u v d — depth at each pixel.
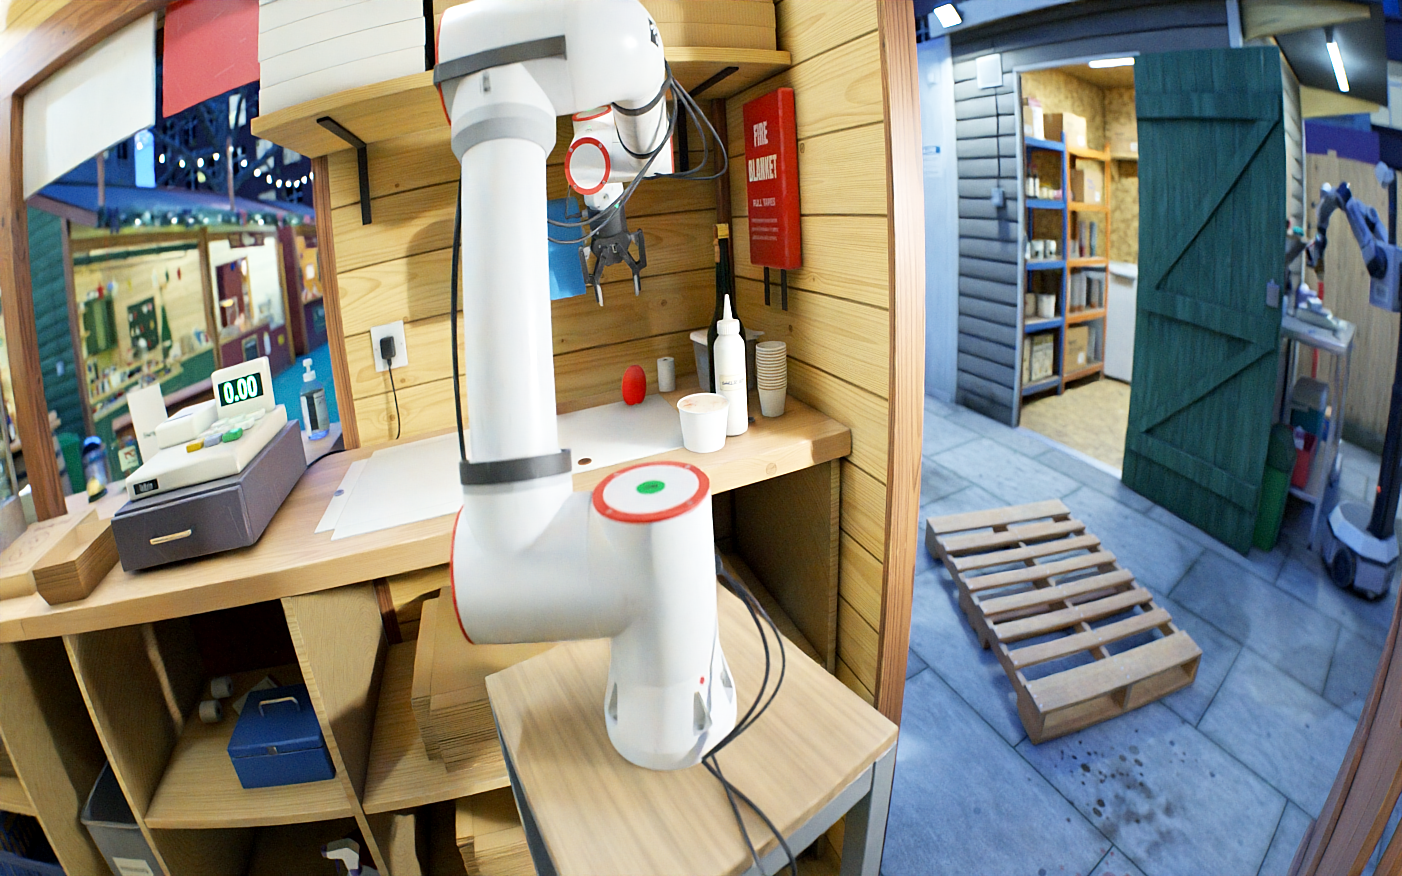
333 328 1.155
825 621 1.169
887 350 0.916
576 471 0.972
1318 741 0.955
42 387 0.815
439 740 0.939
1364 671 1.013
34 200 2.539
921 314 0.897
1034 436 3.598
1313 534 1.730
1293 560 1.749
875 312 0.934
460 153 0.521
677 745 0.529
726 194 1.424
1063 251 4.002
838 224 1.000
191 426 0.828
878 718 0.559
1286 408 2.905
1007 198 3.528
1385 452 1.197
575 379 1.404
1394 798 0.171
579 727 0.589
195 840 0.835
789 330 1.234
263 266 9.180
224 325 9.908
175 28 0.857
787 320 1.236
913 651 2.002
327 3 0.734
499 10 0.492
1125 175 4.488
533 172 0.529
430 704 0.942
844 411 1.067
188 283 6.035
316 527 0.837
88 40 0.689
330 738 0.813
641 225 1.391
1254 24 1.602
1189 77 1.932
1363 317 2.262
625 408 1.263
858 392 1.014
